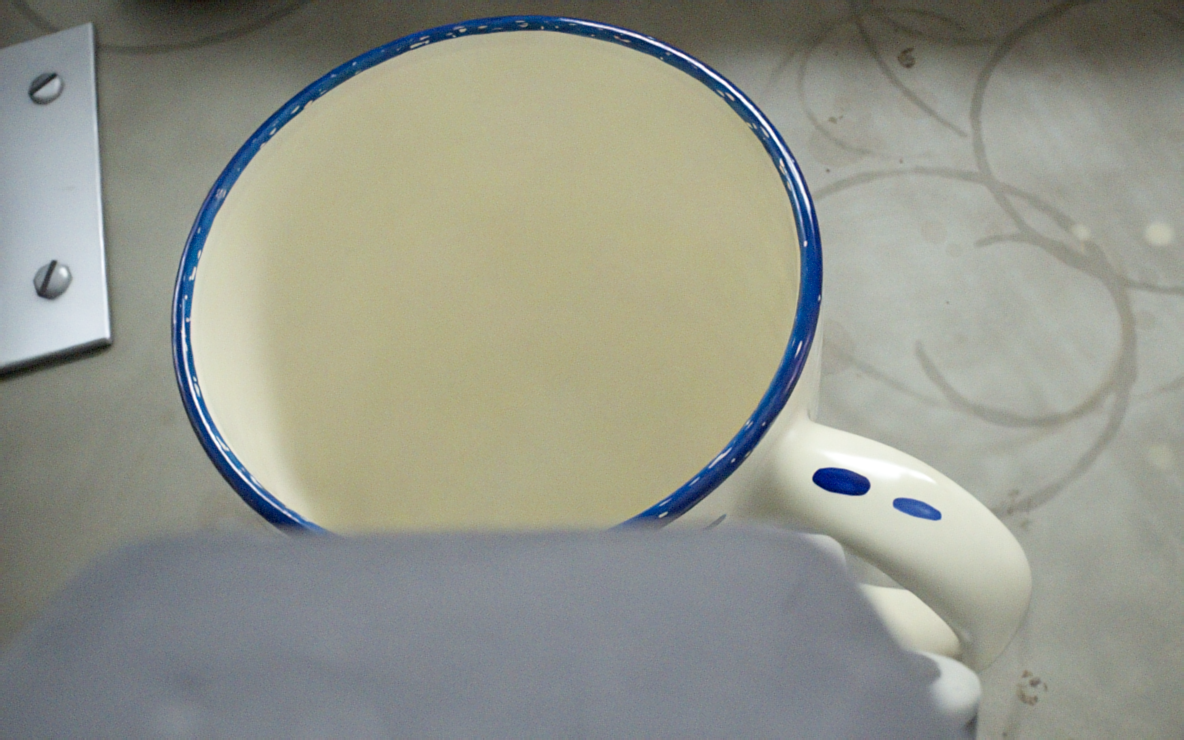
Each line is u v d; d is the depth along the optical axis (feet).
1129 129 1.051
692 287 0.851
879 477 0.592
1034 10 1.114
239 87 1.180
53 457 1.036
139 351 1.070
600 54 0.711
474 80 0.742
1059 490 0.928
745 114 0.667
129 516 1.005
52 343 1.072
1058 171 1.042
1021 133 1.061
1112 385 0.958
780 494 0.606
